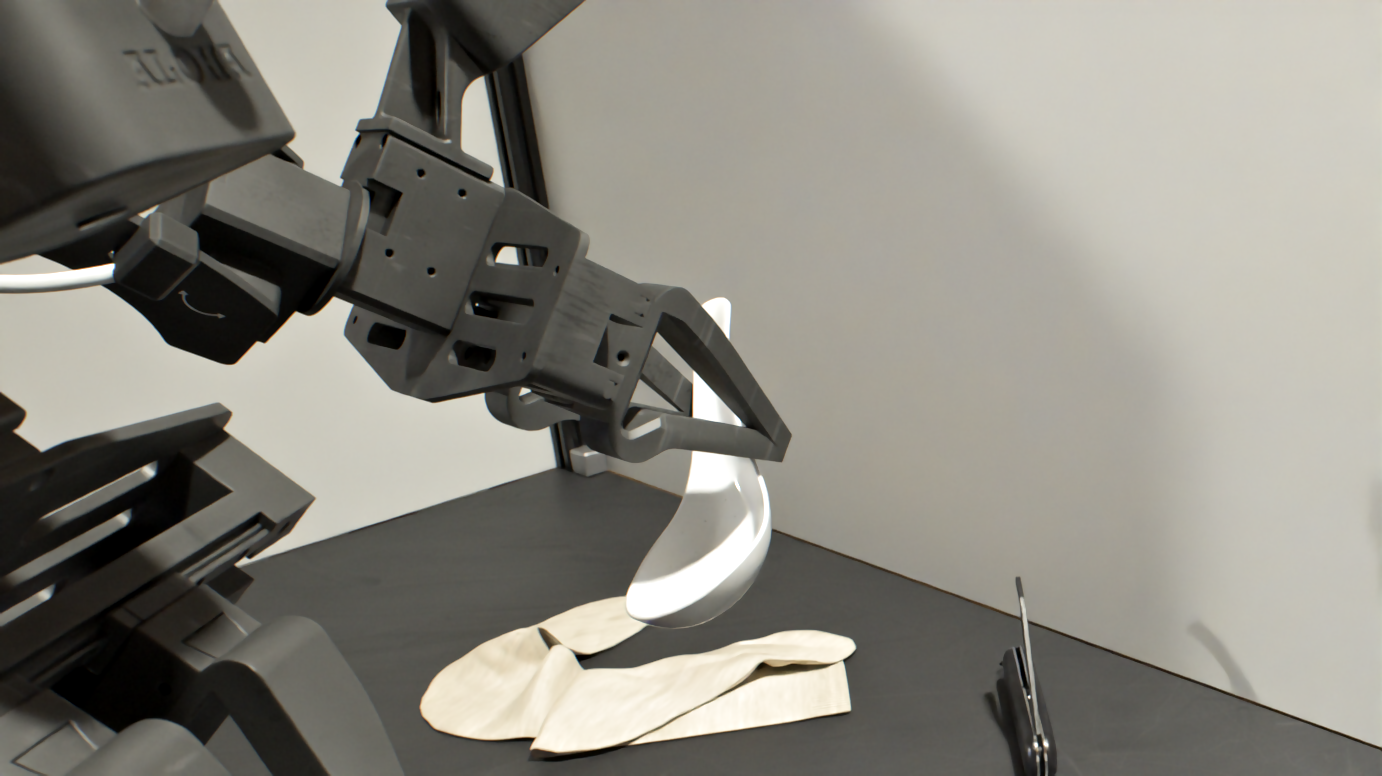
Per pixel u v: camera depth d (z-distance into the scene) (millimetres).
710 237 914
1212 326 687
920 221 789
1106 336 731
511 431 1058
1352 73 600
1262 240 654
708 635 830
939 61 743
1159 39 655
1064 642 813
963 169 757
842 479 907
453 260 422
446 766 706
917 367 829
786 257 872
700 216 913
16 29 181
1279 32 615
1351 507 670
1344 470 665
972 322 789
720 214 900
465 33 409
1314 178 627
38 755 216
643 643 823
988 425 807
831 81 799
